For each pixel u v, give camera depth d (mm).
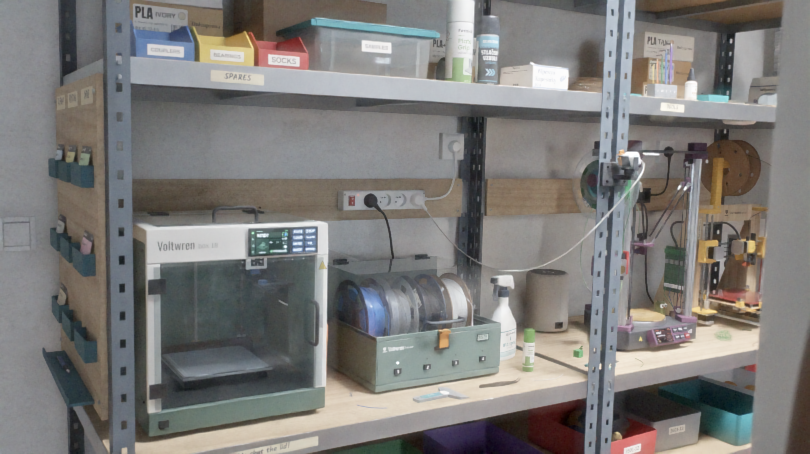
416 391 1854
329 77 1522
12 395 1846
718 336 2445
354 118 2238
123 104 1327
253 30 1857
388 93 1593
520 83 1901
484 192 2482
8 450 1854
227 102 2020
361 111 2225
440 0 2347
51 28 1808
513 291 2613
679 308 2427
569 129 2668
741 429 2366
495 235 2549
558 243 2696
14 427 1856
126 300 1363
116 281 1351
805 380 387
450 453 2030
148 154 1951
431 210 2370
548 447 2298
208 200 2010
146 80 1344
